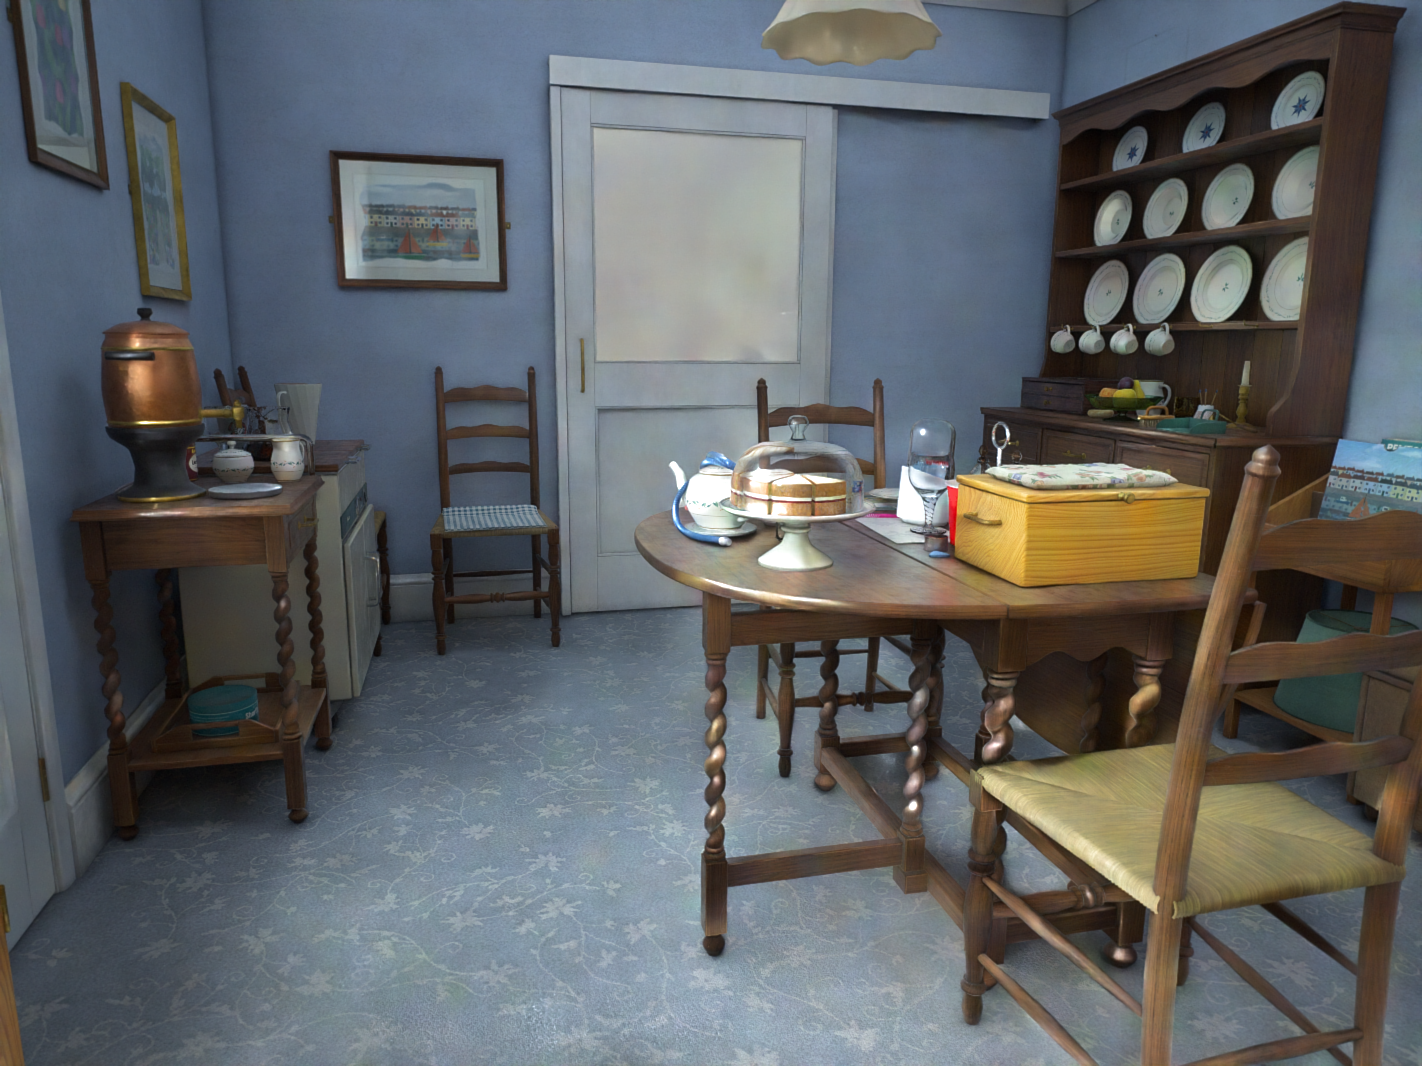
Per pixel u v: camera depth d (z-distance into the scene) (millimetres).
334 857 2145
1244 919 1944
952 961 1804
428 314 3763
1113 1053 1573
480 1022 1631
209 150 3423
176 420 2149
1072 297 4007
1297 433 2847
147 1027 1613
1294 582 2941
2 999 984
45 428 2024
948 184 4166
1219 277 3298
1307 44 2735
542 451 3966
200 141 3310
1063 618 1605
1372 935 1308
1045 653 1609
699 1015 1653
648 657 3518
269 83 3489
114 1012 1648
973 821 1573
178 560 2125
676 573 1656
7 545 1845
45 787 1948
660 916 1936
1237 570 1067
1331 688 2544
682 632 3824
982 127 4154
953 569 1672
